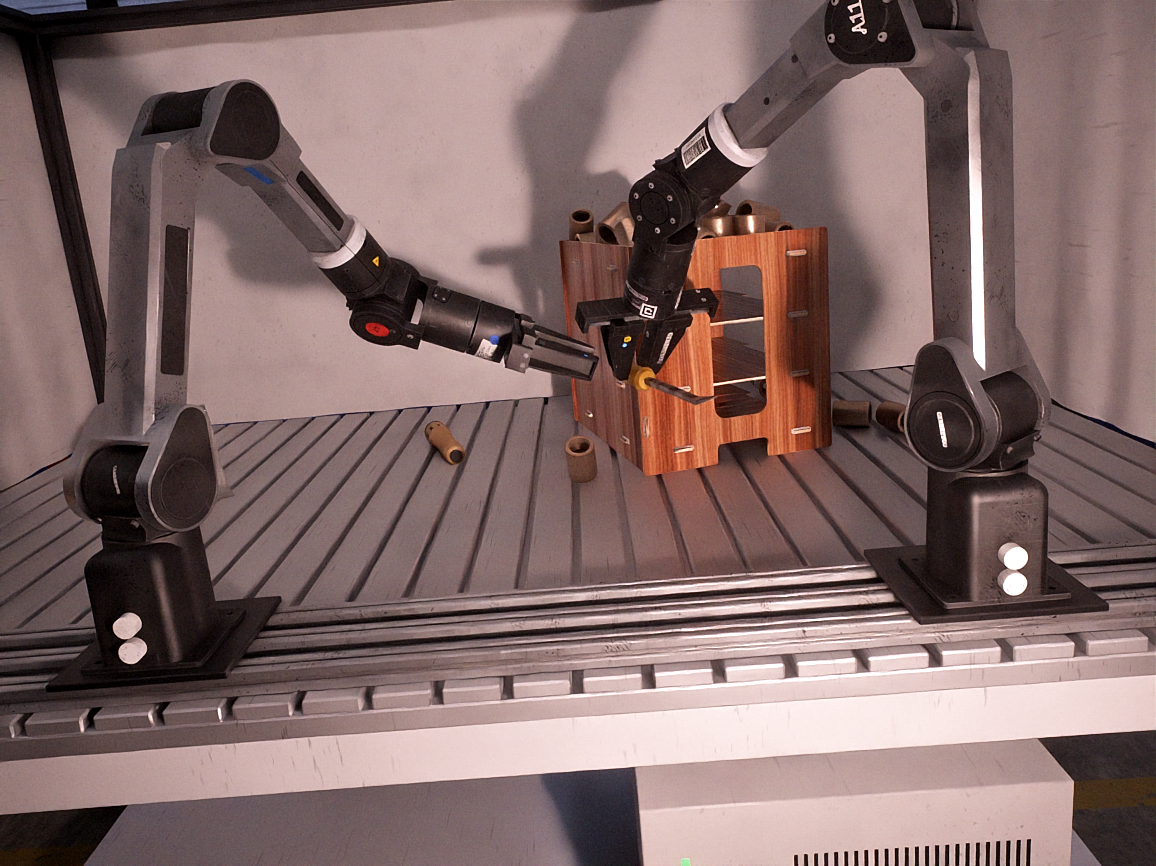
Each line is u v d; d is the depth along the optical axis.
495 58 1.466
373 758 0.683
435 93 1.482
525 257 1.538
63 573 0.959
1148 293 1.045
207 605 0.710
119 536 0.676
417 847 1.374
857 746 0.678
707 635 0.661
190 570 0.693
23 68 1.446
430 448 1.323
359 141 1.499
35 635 0.763
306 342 1.578
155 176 0.669
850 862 0.939
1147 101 1.017
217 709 0.663
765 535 0.889
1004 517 0.640
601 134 1.497
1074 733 0.674
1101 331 1.147
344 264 0.862
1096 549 0.744
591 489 1.075
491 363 1.587
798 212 1.522
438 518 1.040
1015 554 0.637
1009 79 0.625
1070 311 1.208
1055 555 0.739
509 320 0.944
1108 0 1.073
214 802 1.526
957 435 0.641
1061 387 1.249
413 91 1.479
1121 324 1.104
